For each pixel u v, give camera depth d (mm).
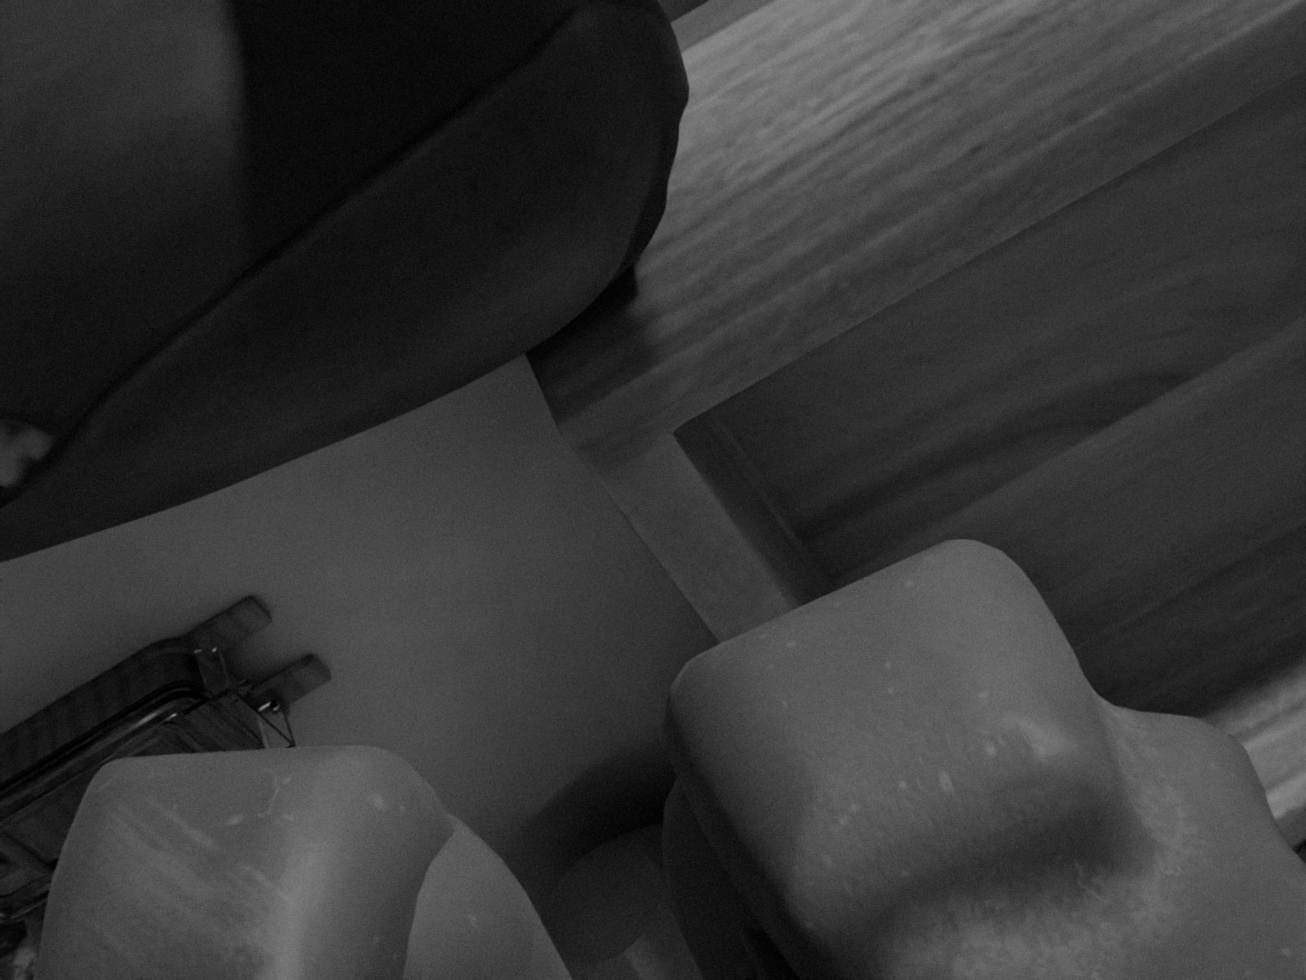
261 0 294
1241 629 446
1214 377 422
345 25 293
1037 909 112
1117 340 410
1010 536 433
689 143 344
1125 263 400
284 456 310
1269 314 416
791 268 327
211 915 116
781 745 113
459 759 446
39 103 291
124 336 291
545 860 470
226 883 117
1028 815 111
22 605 396
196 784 121
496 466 406
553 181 300
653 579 432
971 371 406
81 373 292
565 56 299
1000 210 326
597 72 303
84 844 121
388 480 401
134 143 289
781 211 332
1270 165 396
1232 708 439
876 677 113
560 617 431
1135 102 321
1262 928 111
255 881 117
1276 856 114
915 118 332
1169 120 325
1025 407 414
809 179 333
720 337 326
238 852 117
